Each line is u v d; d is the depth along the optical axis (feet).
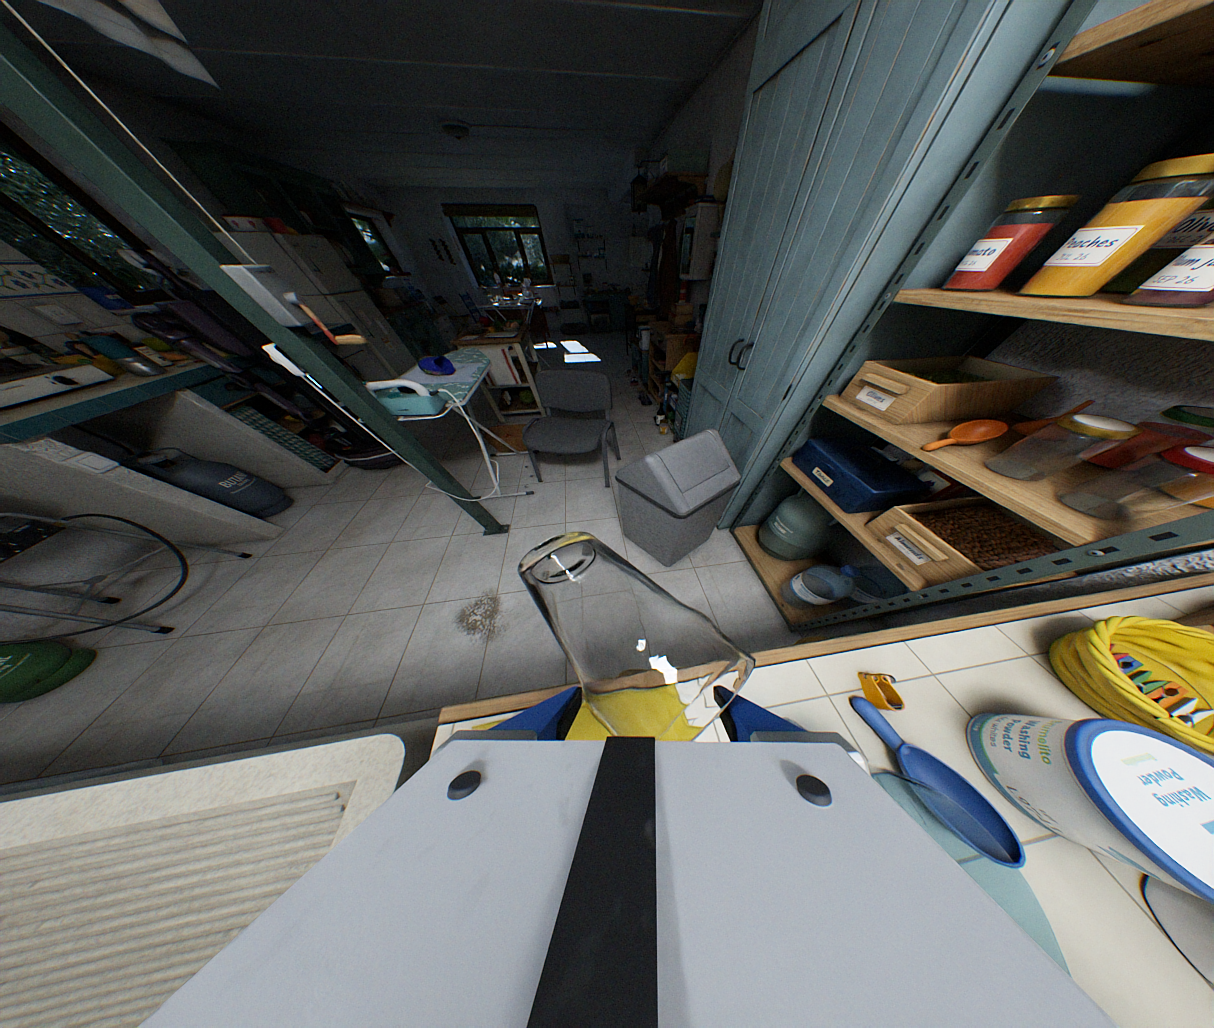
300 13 4.020
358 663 3.513
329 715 3.112
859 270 1.798
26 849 0.864
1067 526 1.307
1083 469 1.652
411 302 11.895
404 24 4.225
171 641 3.739
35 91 1.203
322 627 3.865
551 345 16.578
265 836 0.944
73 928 0.915
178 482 4.480
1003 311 1.373
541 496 5.971
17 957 0.901
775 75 2.085
